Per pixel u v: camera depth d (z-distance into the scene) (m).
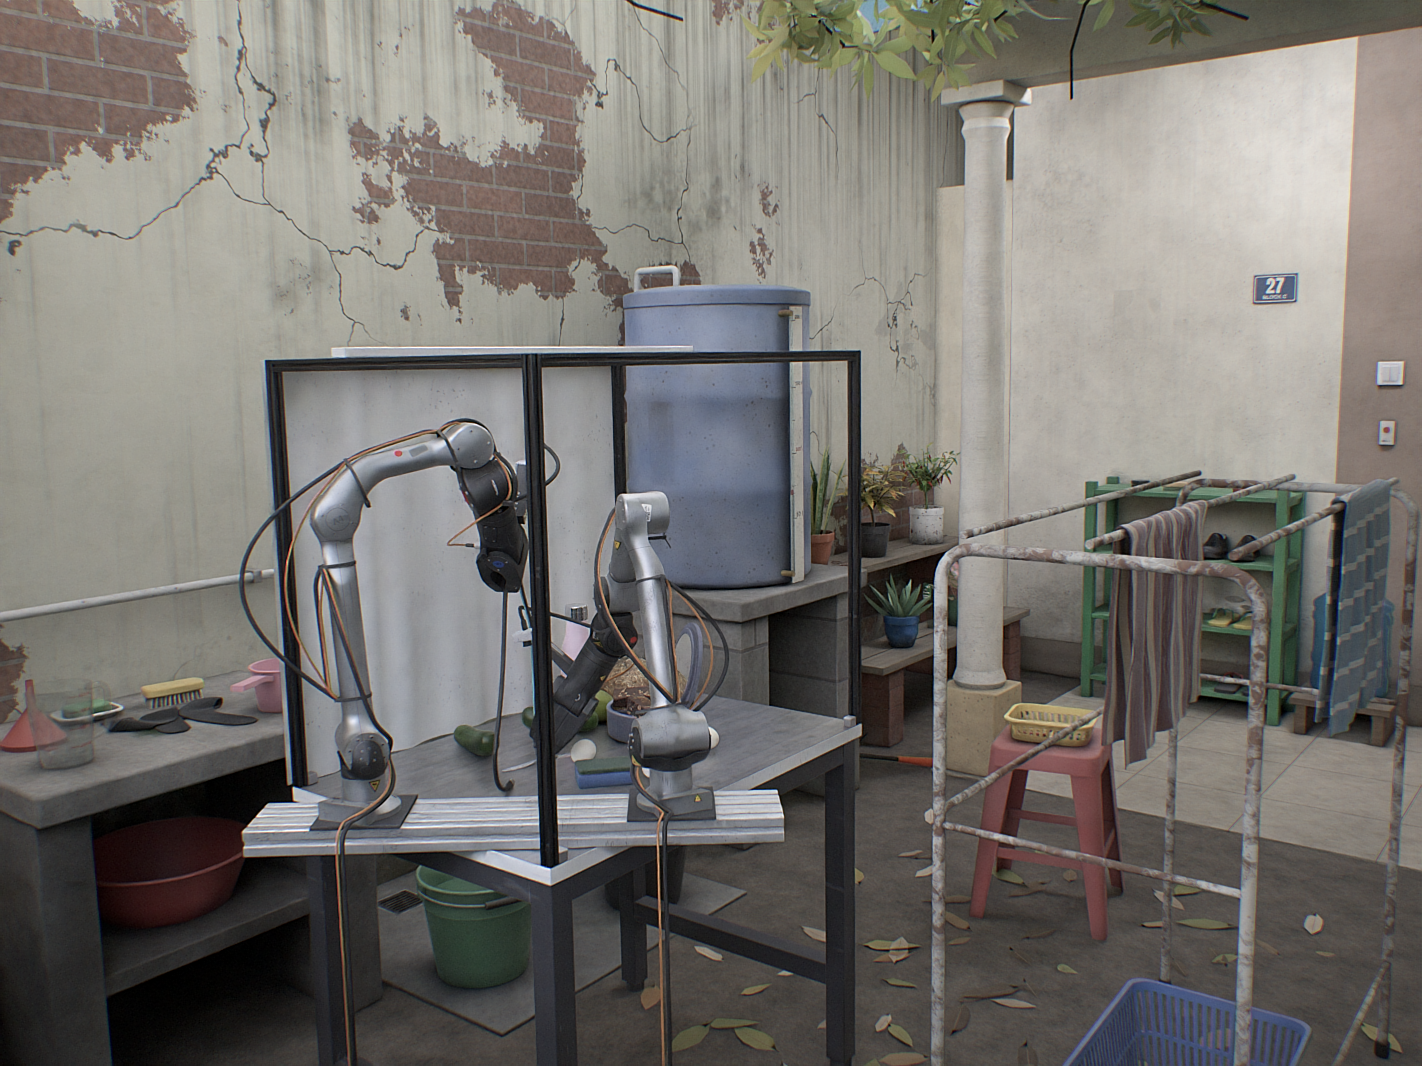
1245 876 1.598
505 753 2.326
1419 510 4.684
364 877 2.801
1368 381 4.738
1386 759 4.395
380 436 2.276
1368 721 4.848
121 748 2.460
